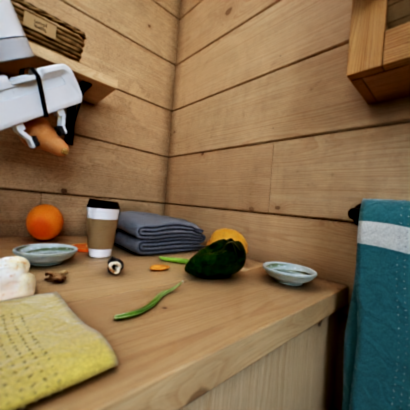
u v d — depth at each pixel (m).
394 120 0.422
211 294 0.346
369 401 0.347
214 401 0.232
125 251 0.574
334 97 0.499
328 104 0.507
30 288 0.285
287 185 0.564
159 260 0.517
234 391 0.252
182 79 0.904
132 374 0.174
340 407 0.457
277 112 0.596
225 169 0.713
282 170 0.576
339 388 0.461
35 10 0.519
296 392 0.353
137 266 0.455
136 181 0.857
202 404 0.221
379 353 0.341
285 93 0.582
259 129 0.632
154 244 0.566
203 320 0.265
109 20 0.766
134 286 0.349
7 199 0.618
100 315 0.255
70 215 0.719
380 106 0.439
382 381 0.337
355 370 0.361
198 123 0.819
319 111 0.520
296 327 0.316
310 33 0.545
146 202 0.890
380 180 0.432
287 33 0.588
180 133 0.893
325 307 0.382
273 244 0.582
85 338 0.186
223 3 0.763
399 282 0.330
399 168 0.413
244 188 0.657
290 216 0.558
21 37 0.414
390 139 0.425
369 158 0.447
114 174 0.802
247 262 0.580
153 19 0.869
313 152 0.524
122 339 0.215
